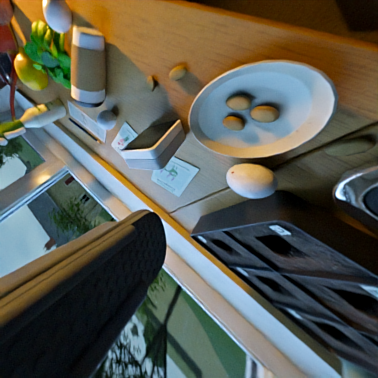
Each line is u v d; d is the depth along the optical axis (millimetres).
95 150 460
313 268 137
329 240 115
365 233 125
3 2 273
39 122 380
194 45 133
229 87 127
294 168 135
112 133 326
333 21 432
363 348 151
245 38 109
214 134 160
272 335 328
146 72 181
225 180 194
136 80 198
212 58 129
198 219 292
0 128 332
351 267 115
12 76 411
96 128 364
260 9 507
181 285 425
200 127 165
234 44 115
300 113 107
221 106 141
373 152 100
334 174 119
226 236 199
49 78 382
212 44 124
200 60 136
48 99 482
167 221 370
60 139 616
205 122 159
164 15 135
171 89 172
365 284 110
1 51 383
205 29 121
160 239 68
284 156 135
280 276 174
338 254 115
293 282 161
